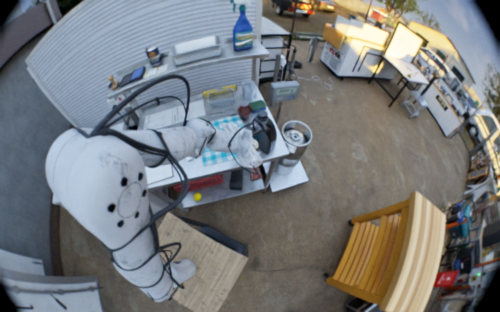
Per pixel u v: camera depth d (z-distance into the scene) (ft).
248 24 1.916
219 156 2.587
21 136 2.026
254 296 3.512
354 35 5.529
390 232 2.594
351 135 6.202
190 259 1.925
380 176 5.224
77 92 2.719
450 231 2.569
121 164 0.316
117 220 0.318
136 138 0.644
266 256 4.136
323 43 11.264
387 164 5.477
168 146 0.801
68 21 1.039
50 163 0.218
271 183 4.978
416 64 7.527
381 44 5.933
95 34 1.829
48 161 0.218
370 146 5.931
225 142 1.548
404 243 1.622
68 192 0.217
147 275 0.579
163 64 2.162
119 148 0.327
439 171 5.079
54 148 0.234
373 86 8.328
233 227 4.578
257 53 2.196
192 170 2.474
